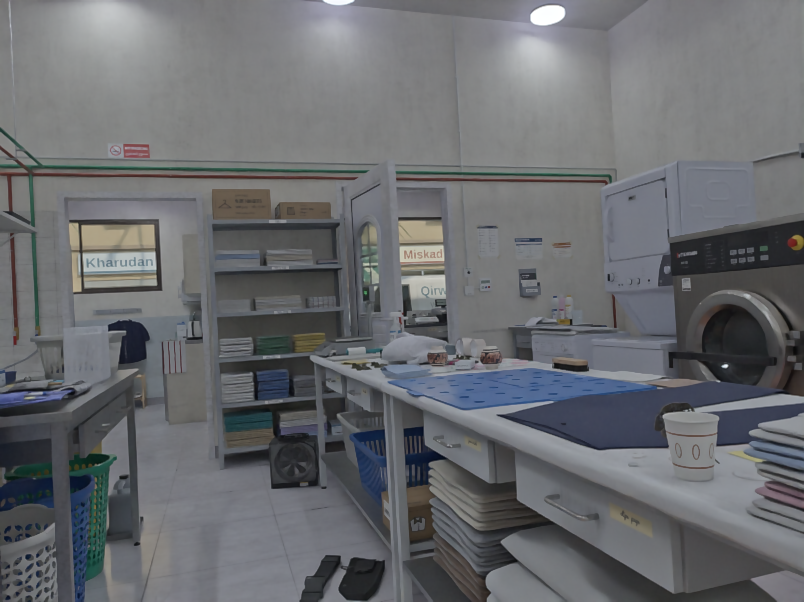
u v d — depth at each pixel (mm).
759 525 664
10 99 4456
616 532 966
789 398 1416
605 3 5455
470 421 1405
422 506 2310
